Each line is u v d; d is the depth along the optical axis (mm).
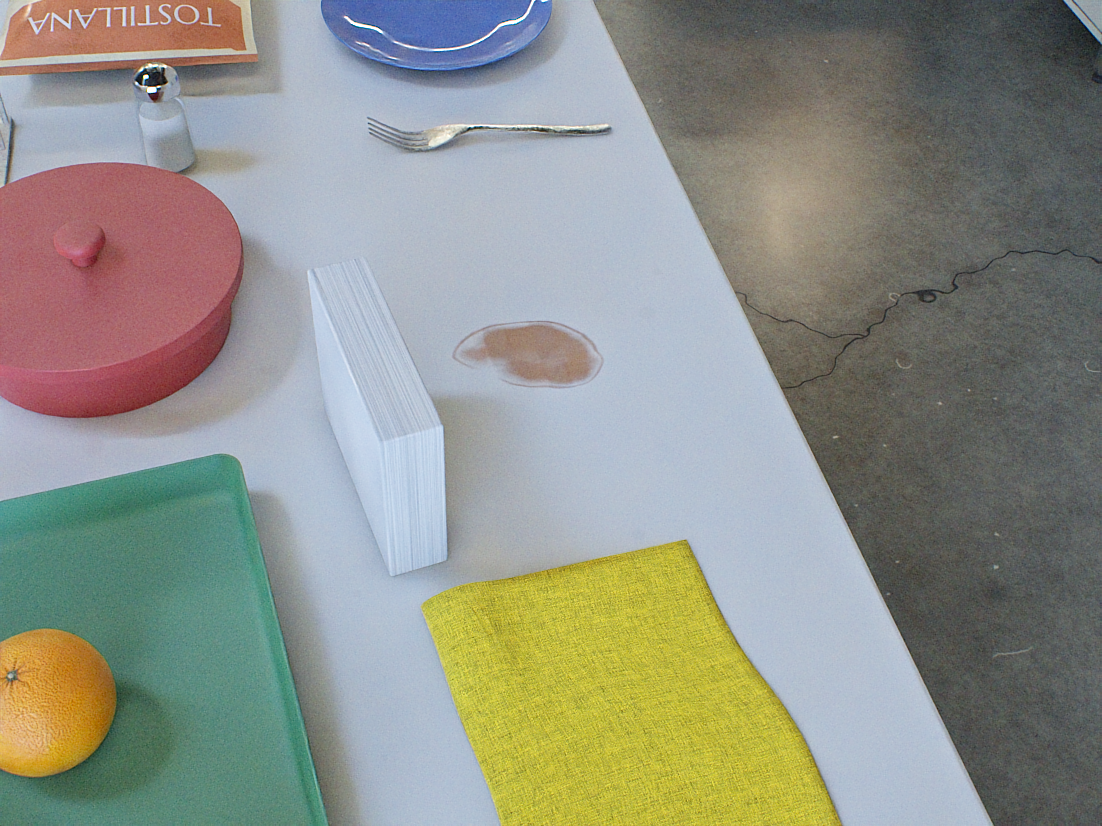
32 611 844
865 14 2637
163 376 944
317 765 788
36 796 767
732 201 2270
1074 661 1725
